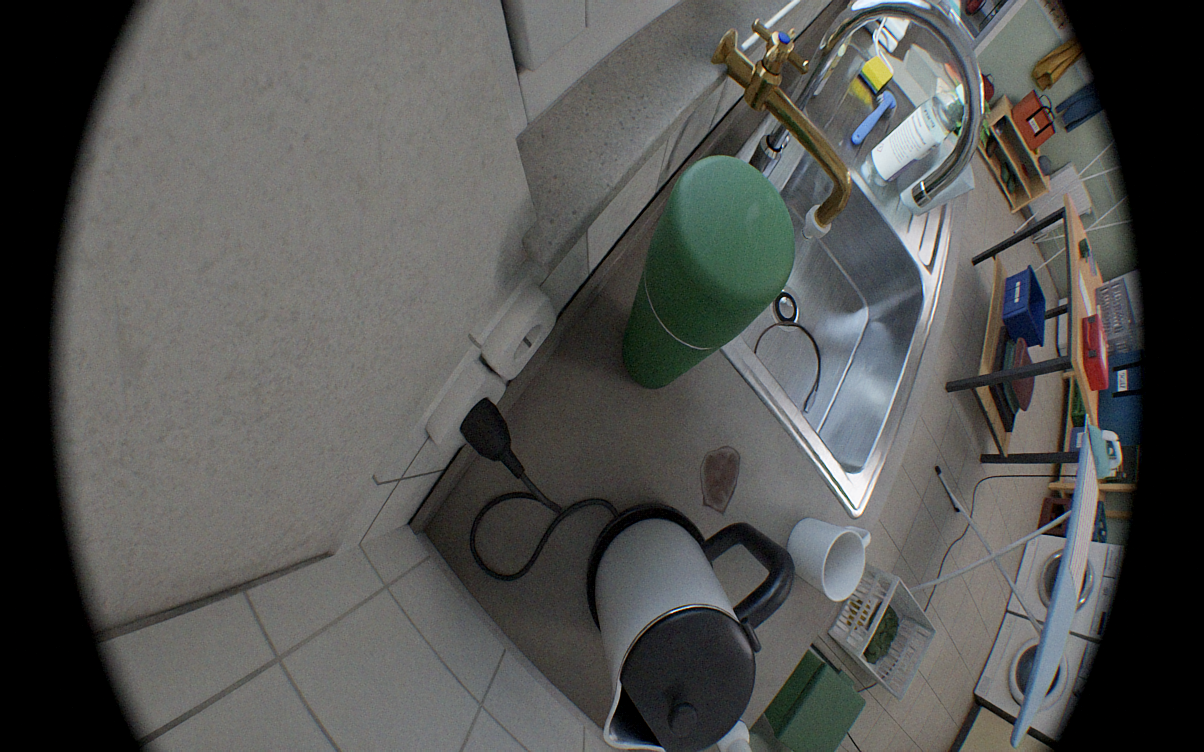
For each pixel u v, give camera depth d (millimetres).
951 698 1072
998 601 1147
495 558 421
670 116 274
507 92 225
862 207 526
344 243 120
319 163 89
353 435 204
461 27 103
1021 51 911
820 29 575
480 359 308
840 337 638
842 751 1090
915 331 466
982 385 1100
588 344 461
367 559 285
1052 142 1010
